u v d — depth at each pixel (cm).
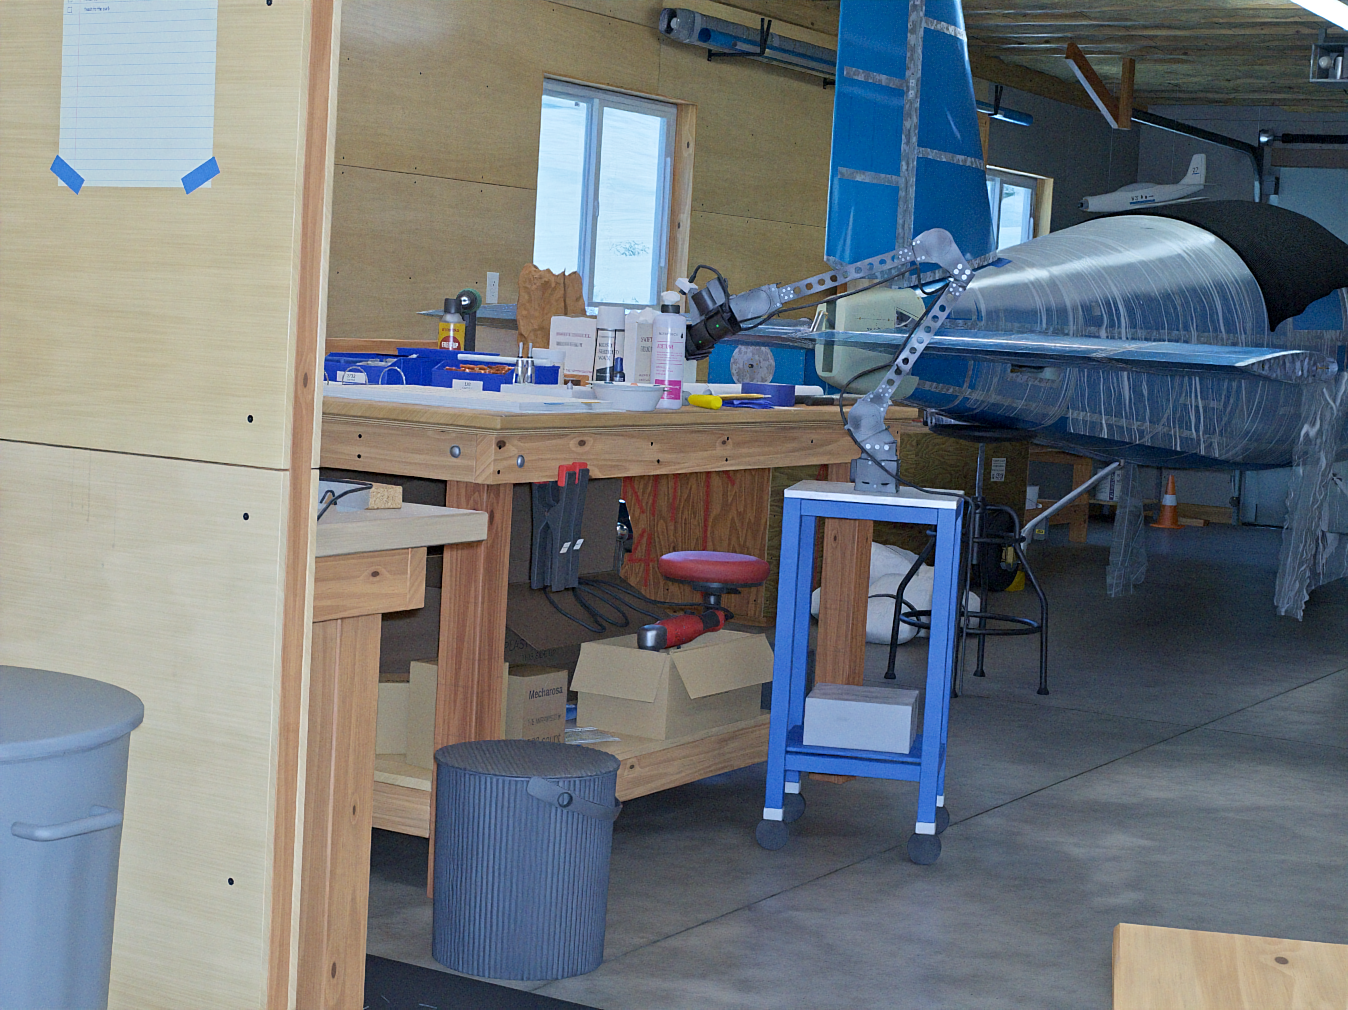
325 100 238.6
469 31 847.2
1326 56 1030.7
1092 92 1169.3
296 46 235.0
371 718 303.4
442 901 394.1
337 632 296.1
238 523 241.3
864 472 494.8
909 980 401.7
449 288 851.2
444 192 843.3
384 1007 365.6
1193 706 718.3
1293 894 479.9
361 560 292.4
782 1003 384.0
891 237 662.1
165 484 246.2
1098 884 479.4
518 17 872.7
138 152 246.1
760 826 493.2
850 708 493.1
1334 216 1395.4
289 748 243.1
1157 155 1454.0
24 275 255.3
